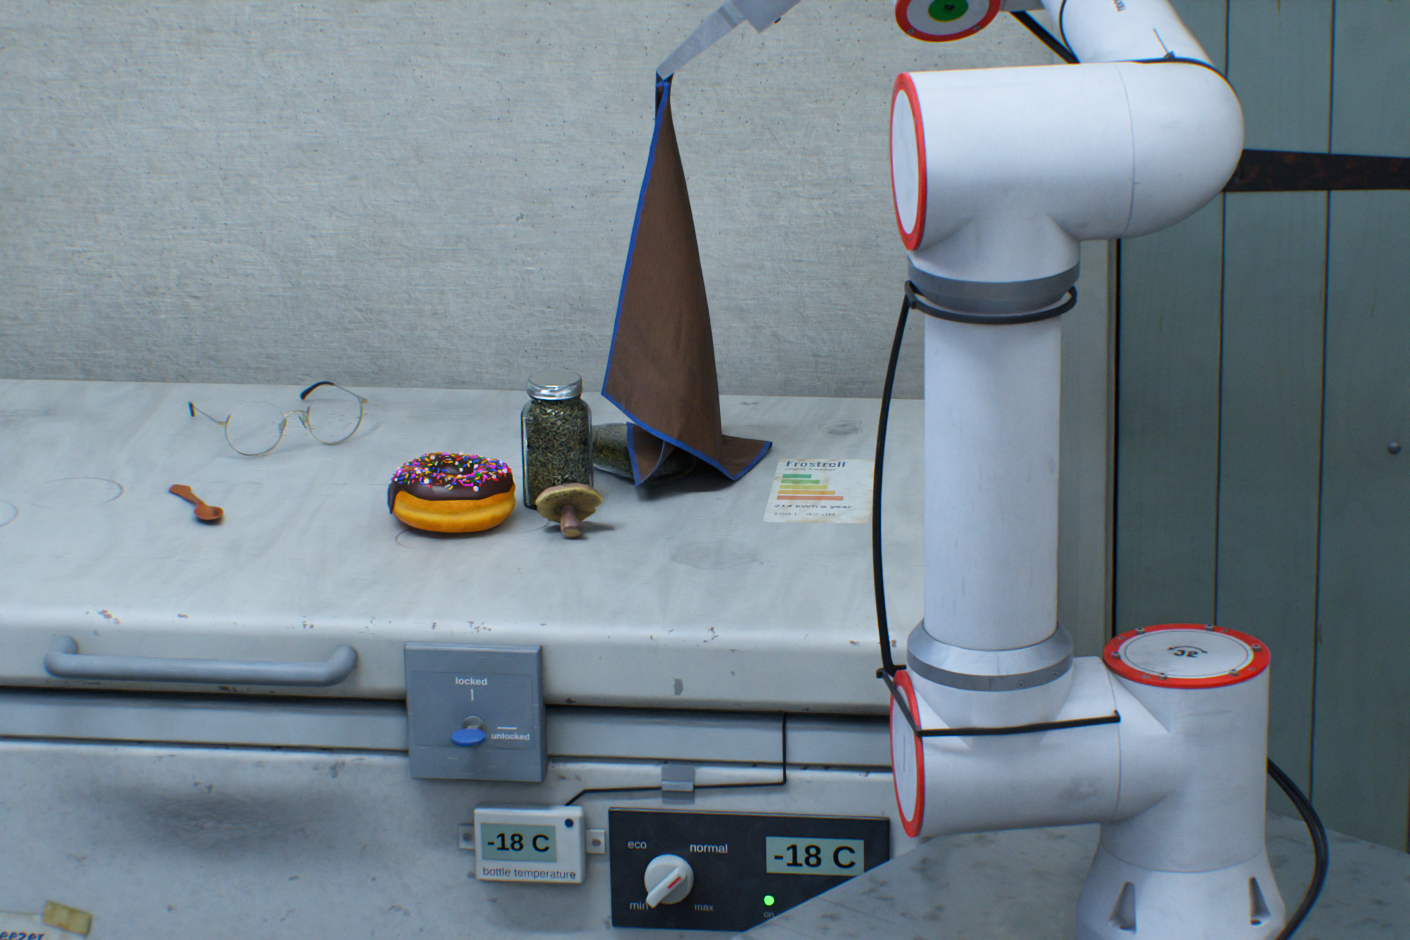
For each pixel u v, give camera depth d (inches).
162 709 122.61
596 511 129.13
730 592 121.87
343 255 145.31
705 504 129.56
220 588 123.09
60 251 146.83
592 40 141.48
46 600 122.40
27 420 139.33
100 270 146.85
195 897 124.56
